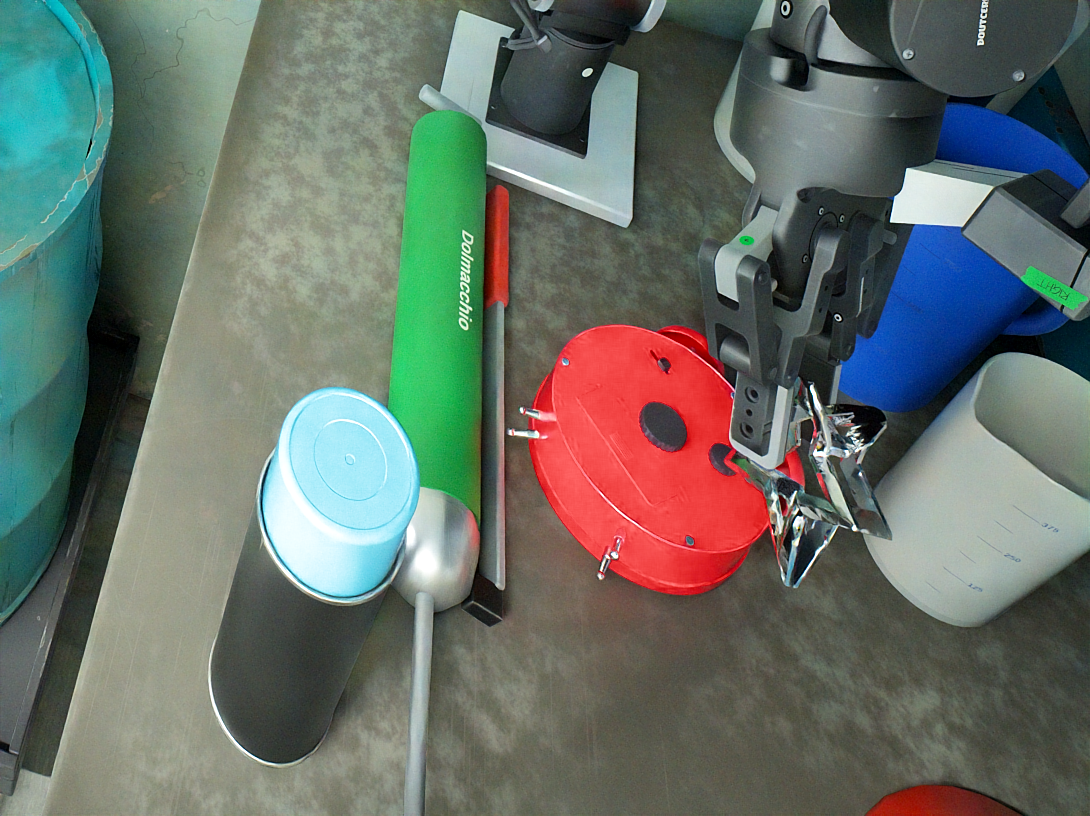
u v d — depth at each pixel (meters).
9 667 1.266
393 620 0.647
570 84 0.859
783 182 0.509
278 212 0.825
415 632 0.614
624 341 0.734
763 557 0.705
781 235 0.509
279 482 0.482
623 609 0.671
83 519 1.352
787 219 0.508
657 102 0.958
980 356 0.829
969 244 0.693
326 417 0.496
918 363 0.753
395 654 0.635
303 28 0.961
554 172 0.871
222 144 0.863
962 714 0.665
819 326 0.525
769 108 0.511
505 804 0.598
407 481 0.482
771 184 0.514
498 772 0.606
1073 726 0.671
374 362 0.753
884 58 0.456
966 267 0.701
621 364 0.722
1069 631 0.707
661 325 0.806
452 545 0.624
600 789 0.609
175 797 0.578
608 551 0.670
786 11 0.513
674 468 0.680
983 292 0.706
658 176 0.901
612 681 0.644
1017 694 0.677
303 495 0.471
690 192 0.894
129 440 1.615
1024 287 0.699
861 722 0.653
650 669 0.652
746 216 0.520
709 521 0.662
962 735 0.658
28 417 1.078
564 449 0.681
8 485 1.122
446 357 0.696
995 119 0.747
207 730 0.598
